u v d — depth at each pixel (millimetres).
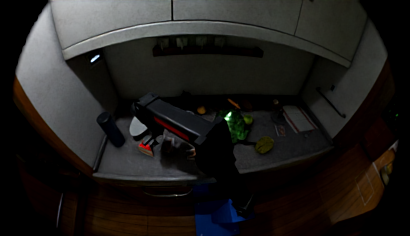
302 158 648
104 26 312
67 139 381
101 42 348
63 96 361
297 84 1015
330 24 342
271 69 893
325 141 760
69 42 297
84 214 912
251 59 827
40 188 752
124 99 934
